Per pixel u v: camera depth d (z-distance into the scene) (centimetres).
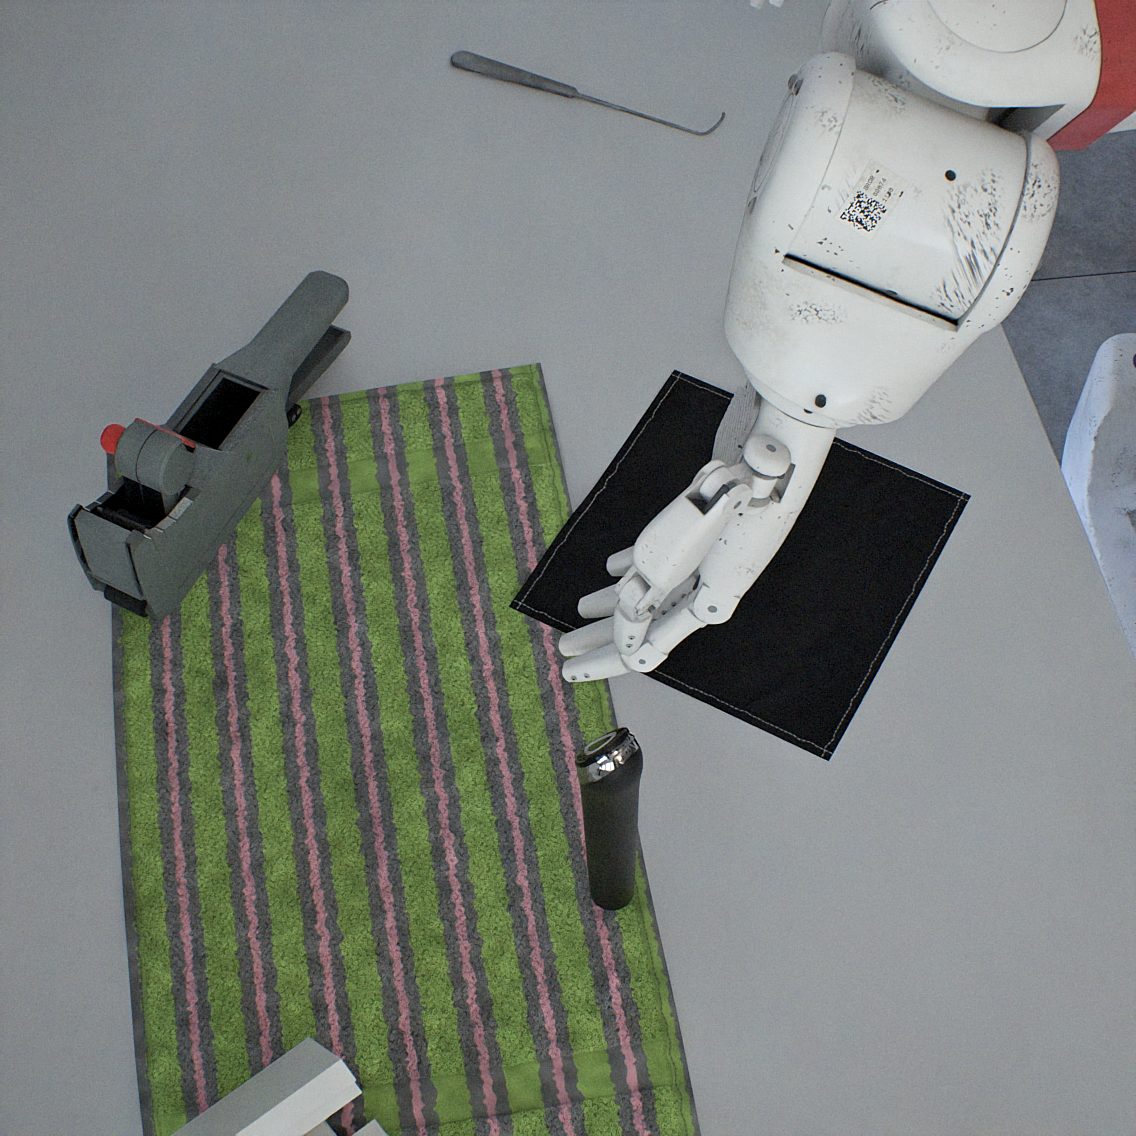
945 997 92.3
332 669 104.5
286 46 135.6
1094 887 95.1
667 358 116.5
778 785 99.6
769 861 97.2
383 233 123.8
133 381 117.7
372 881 97.2
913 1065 90.4
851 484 110.3
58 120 132.7
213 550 108.7
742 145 127.0
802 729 101.3
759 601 106.0
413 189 126.0
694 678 103.4
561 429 113.7
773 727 101.5
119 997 94.4
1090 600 105.1
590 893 95.6
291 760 101.4
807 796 99.1
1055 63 58.4
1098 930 93.7
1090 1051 90.0
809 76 59.8
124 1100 91.2
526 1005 92.9
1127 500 155.4
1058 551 107.0
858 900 95.6
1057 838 96.8
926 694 102.2
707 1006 92.8
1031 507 108.9
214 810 99.9
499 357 117.2
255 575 108.3
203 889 97.3
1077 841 96.7
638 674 103.9
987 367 115.0
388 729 102.2
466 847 98.0
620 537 108.9
